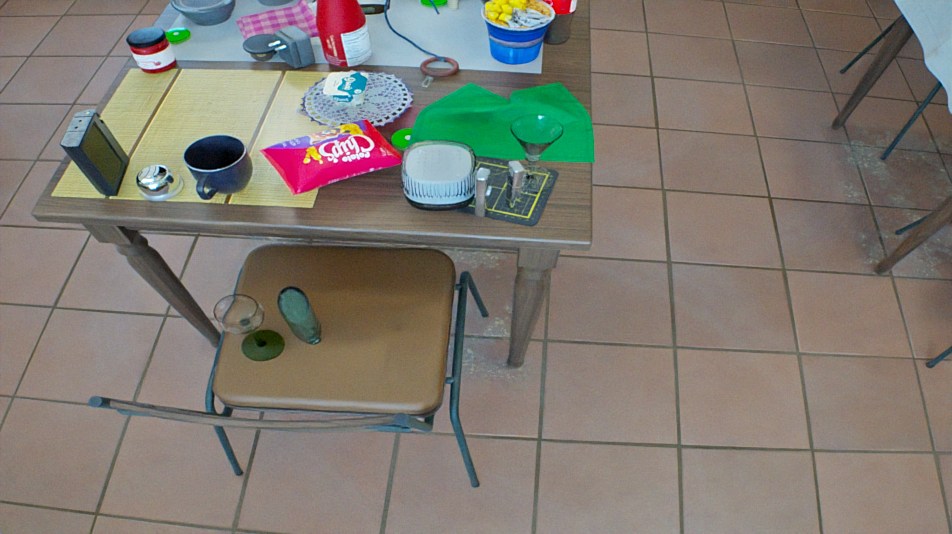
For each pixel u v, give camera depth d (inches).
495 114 43.56
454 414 47.36
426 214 39.87
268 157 39.58
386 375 45.97
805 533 57.06
